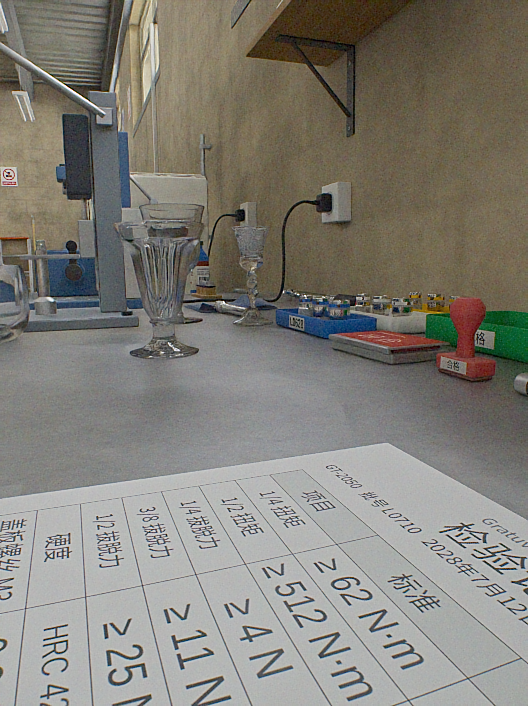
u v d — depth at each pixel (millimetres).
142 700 100
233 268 2067
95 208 771
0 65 7312
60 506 184
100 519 174
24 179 8334
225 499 189
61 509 181
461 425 280
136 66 5004
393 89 965
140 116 4461
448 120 830
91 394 358
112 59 6709
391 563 147
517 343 451
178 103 2889
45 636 118
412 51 901
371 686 103
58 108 8324
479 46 751
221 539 161
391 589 135
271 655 112
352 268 1165
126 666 109
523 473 214
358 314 702
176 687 103
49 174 8445
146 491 196
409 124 928
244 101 1795
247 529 167
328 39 1049
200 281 1429
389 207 1009
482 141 763
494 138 740
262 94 1623
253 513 178
